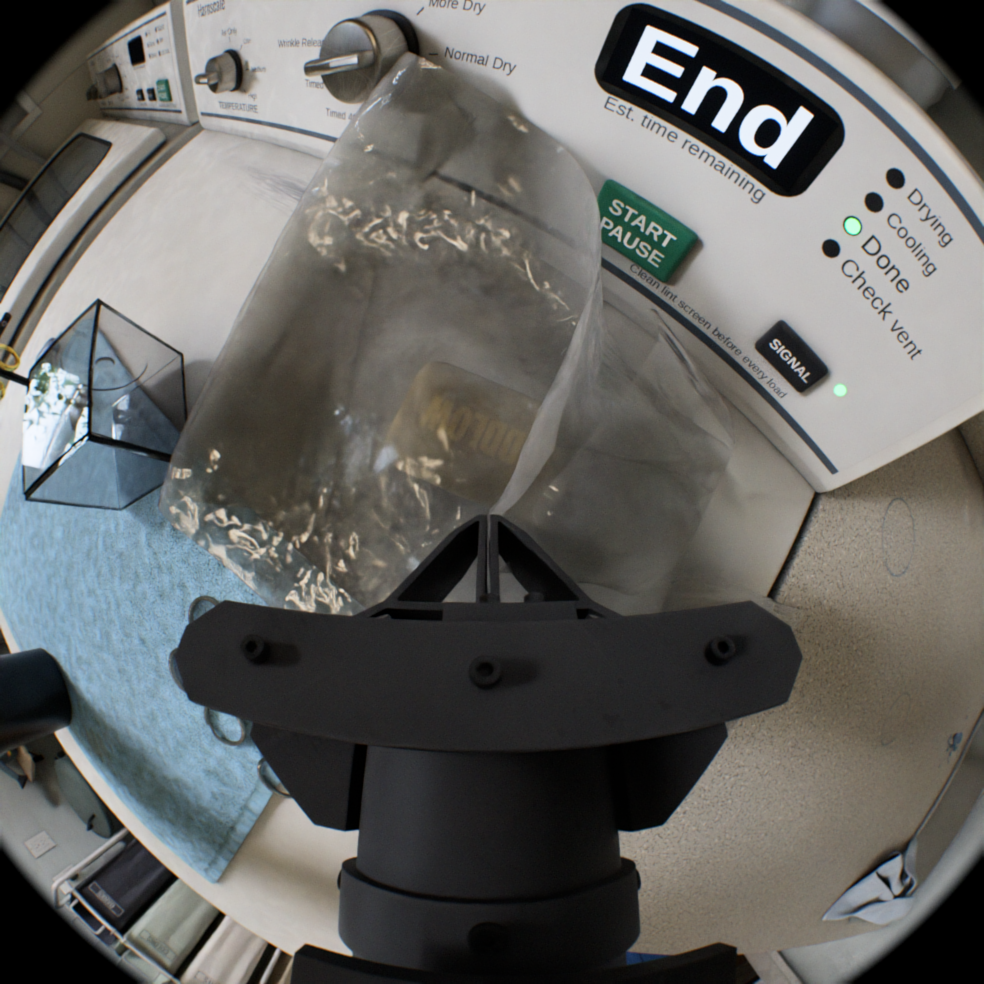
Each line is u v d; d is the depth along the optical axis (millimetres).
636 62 80
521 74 105
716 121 84
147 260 193
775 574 176
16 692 91
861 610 174
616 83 92
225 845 135
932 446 194
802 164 76
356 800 60
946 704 161
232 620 54
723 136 87
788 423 164
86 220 195
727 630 54
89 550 159
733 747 162
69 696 140
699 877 145
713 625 55
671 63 73
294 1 84
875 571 178
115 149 188
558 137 126
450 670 51
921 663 168
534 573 113
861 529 181
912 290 76
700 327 163
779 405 161
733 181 100
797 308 121
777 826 151
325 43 97
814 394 142
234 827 139
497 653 53
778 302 126
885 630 172
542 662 52
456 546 114
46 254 170
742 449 184
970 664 167
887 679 167
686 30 58
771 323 135
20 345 189
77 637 149
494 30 89
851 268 91
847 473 154
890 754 156
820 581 176
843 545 179
